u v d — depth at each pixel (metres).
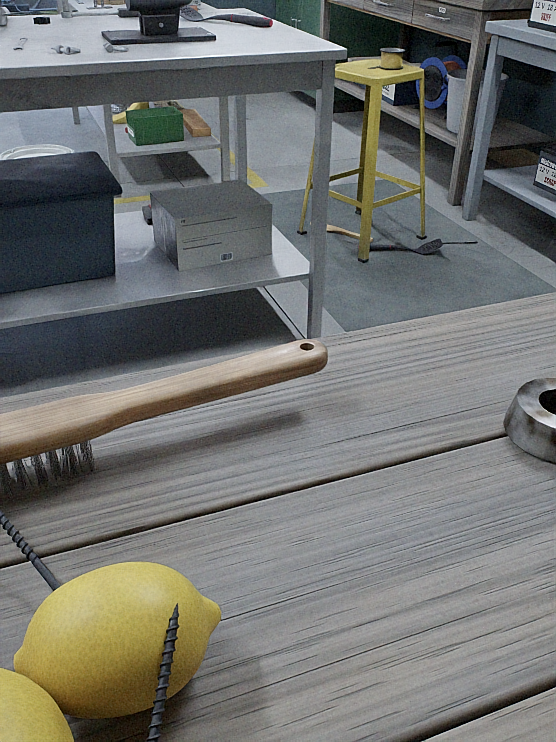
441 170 3.663
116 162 3.180
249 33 1.866
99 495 0.368
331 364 0.475
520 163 3.626
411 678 0.284
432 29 3.159
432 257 2.769
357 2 3.692
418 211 3.176
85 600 0.250
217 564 0.331
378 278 2.609
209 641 0.297
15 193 1.829
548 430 0.389
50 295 1.930
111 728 0.266
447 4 2.997
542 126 3.449
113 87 1.581
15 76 1.478
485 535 0.349
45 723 0.216
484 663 0.291
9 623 0.303
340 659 0.291
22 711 0.215
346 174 2.950
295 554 0.337
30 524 0.350
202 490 0.372
